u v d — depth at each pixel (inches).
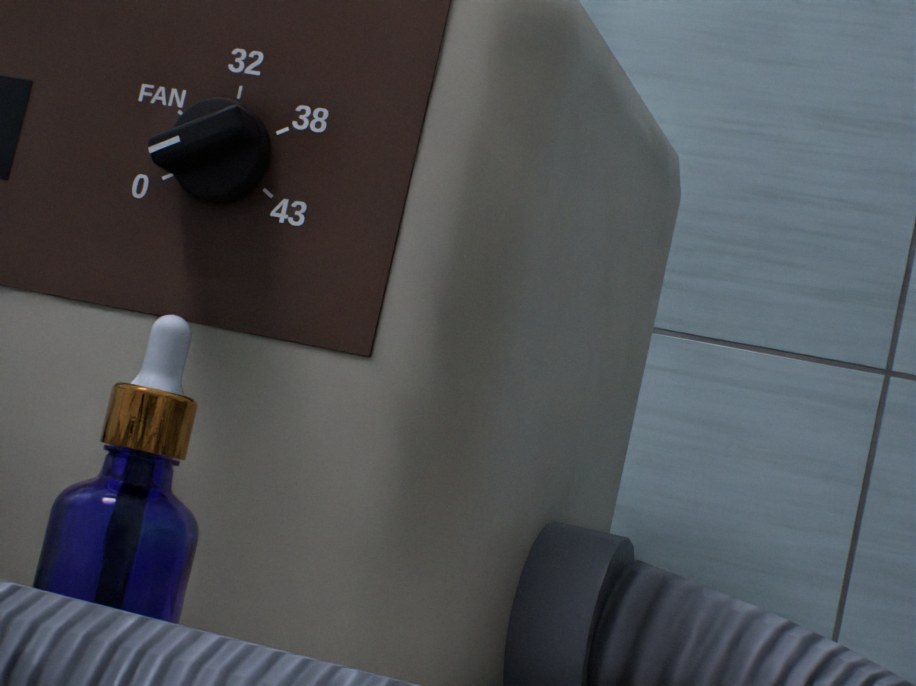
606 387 25.38
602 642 22.58
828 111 30.85
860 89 30.76
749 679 21.94
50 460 20.75
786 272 30.62
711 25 31.63
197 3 21.11
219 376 20.35
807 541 29.86
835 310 30.31
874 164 30.50
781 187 30.87
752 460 30.30
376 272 20.01
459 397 20.06
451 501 20.05
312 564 19.72
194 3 21.12
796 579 29.82
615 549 23.03
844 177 30.61
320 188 20.34
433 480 19.93
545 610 22.58
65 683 15.00
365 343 19.92
